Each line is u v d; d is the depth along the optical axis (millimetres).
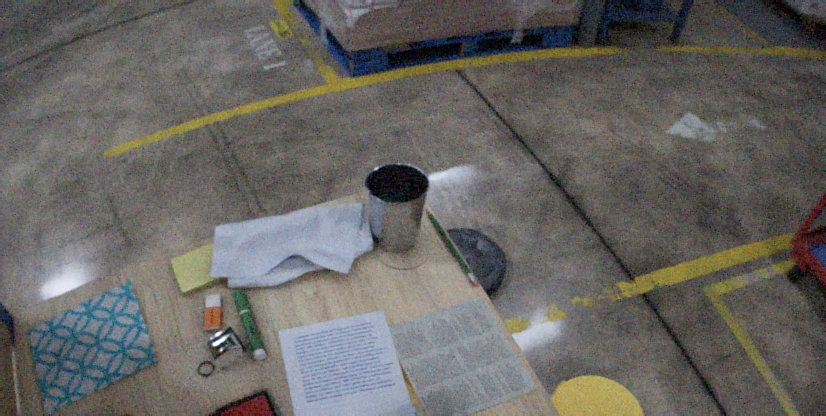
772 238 2278
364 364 823
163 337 825
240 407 771
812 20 3386
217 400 788
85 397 777
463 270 905
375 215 841
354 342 837
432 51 2656
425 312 868
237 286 855
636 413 1574
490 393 817
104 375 789
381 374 818
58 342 807
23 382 780
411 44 2501
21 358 797
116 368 794
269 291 868
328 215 885
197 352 818
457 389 816
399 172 848
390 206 806
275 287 872
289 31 2735
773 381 1956
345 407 794
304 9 2834
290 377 808
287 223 865
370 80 2533
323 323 848
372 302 870
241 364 814
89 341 811
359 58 2446
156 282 866
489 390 819
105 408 772
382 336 844
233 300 858
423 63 2614
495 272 1976
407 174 849
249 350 824
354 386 808
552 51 2774
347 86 2503
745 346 2011
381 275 892
